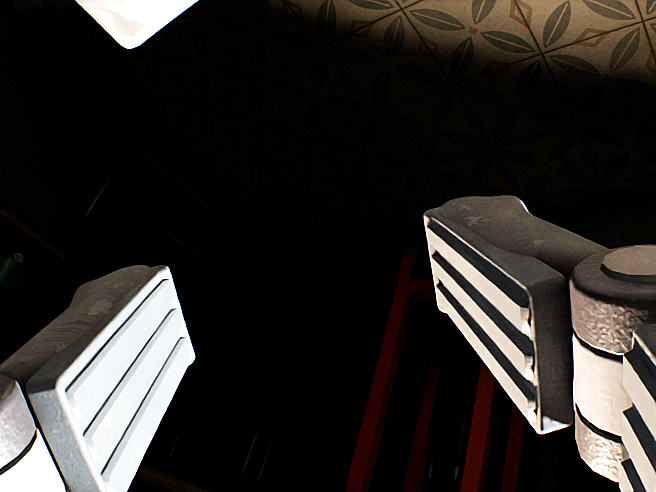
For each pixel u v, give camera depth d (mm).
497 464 1782
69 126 1235
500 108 1100
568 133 1099
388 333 1351
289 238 1749
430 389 1507
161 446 1272
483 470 1025
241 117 1336
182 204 1464
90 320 54
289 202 1584
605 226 1179
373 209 1505
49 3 1158
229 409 1473
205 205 1554
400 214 1491
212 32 1131
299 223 1662
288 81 1198
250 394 1543
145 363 59
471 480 1011
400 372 2149
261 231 1760
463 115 1145
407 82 1113
